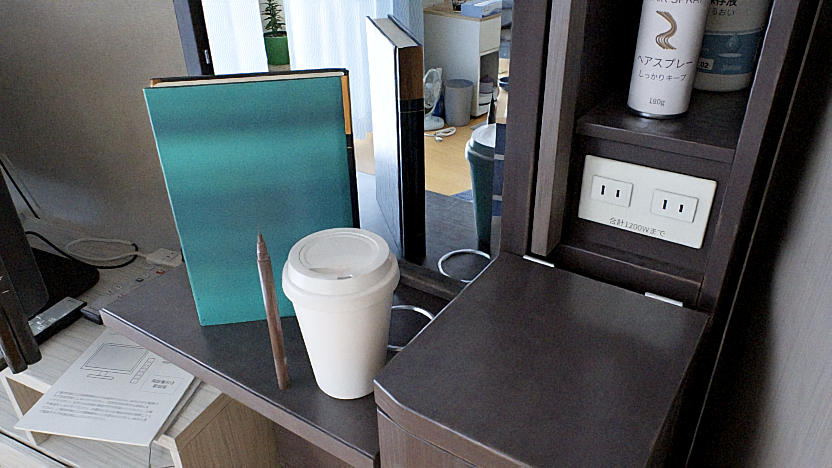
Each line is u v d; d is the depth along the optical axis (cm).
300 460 101.2
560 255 57.4
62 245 136.5
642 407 39.4
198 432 93.6
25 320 90.3
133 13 108.8
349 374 50.1
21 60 128.2
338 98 52.2
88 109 126.1
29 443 115.9
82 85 123.5
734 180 46.0
